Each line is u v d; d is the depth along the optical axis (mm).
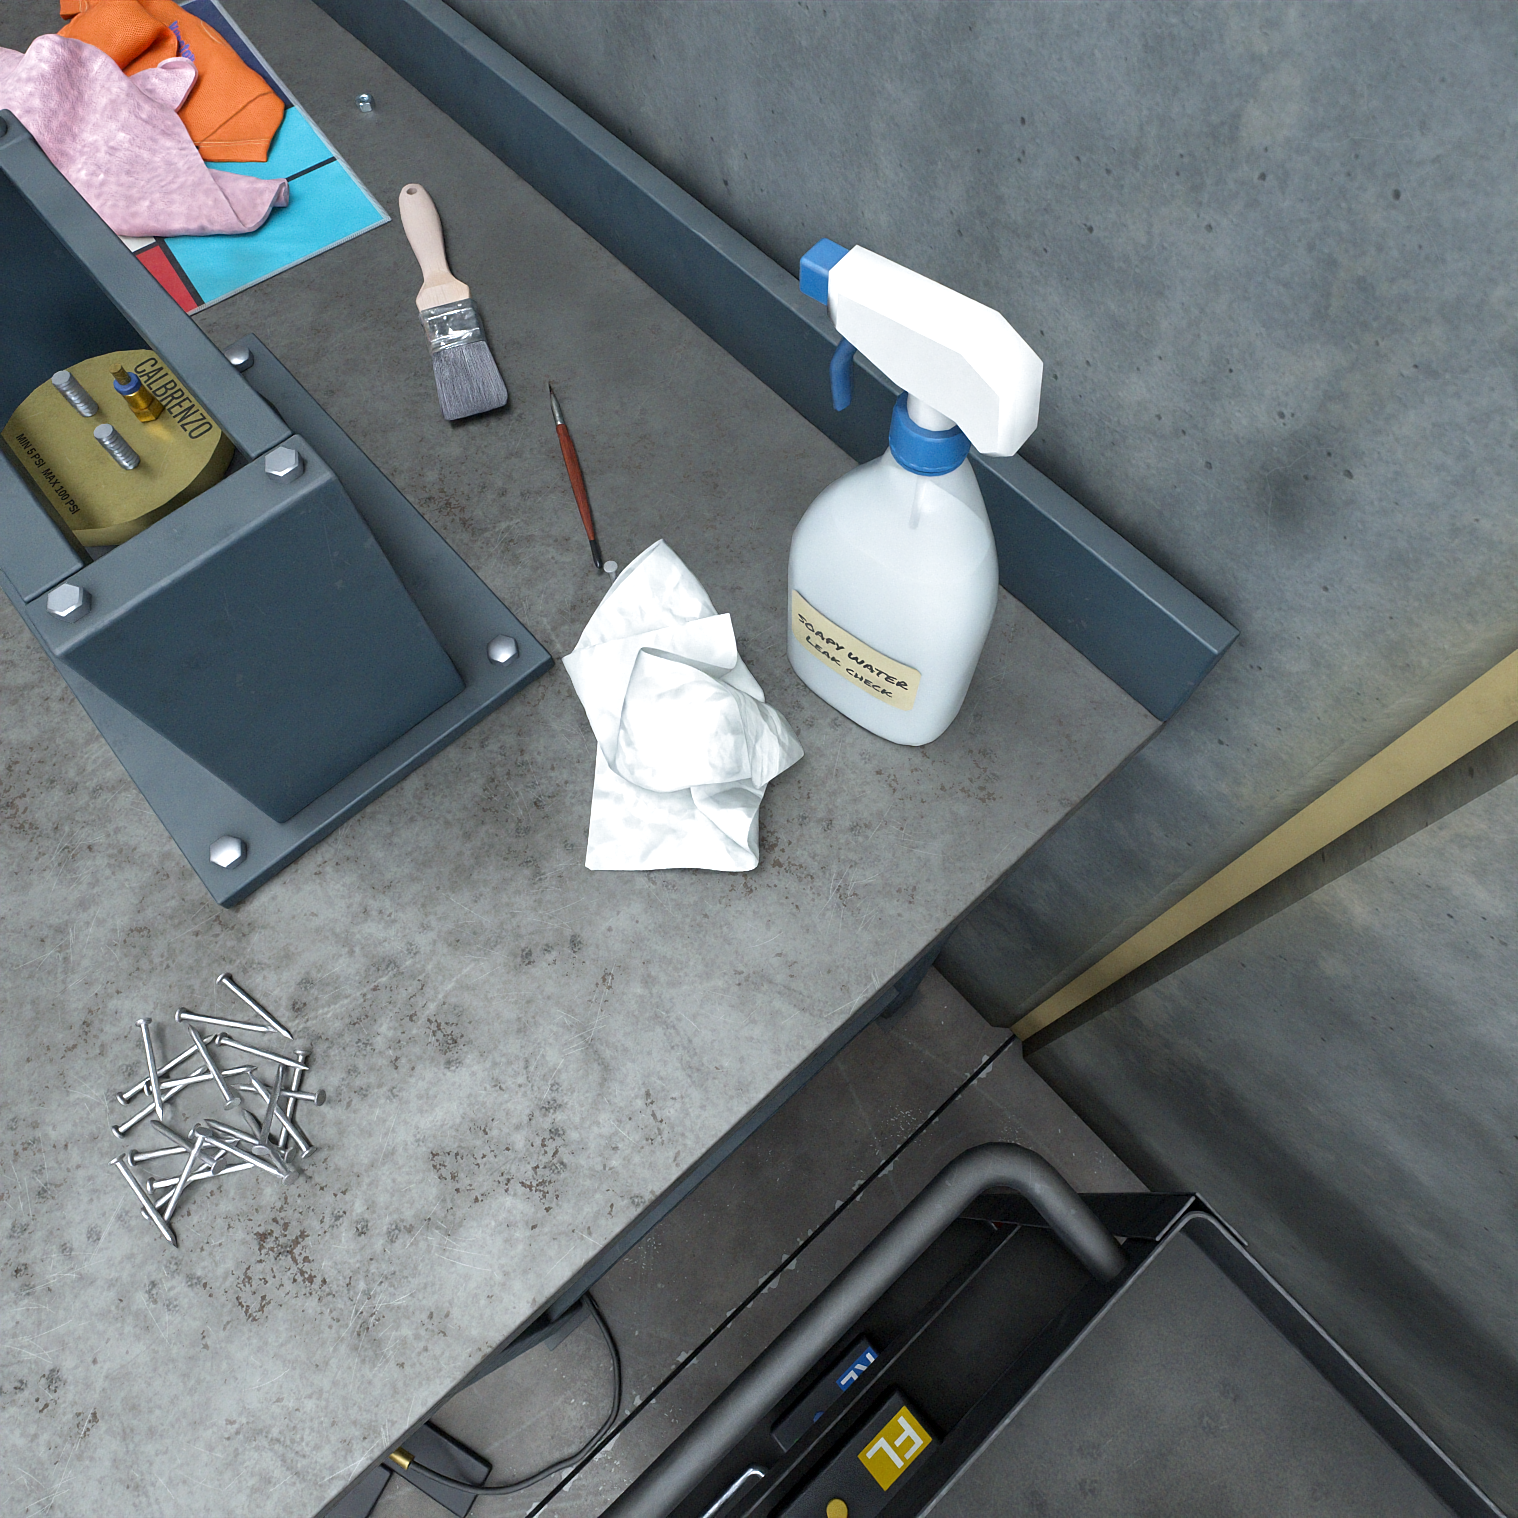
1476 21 288
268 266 728
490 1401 1224
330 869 549
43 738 584
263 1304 467
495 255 729
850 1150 1328
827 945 528
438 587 605
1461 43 294
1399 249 345
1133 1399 525
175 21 824
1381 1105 718
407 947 532
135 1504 437
